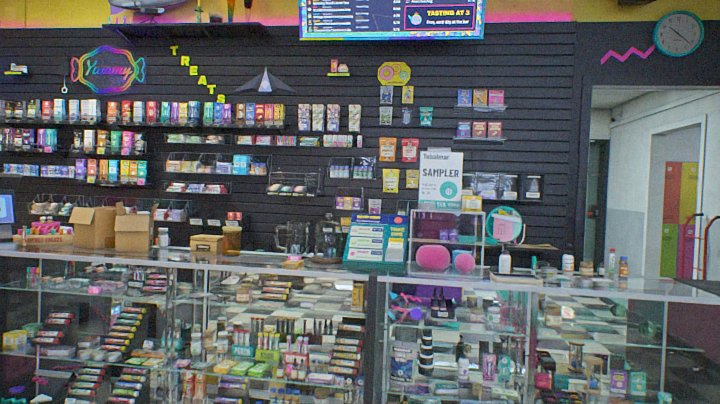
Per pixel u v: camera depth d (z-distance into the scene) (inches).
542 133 128.35
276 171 139.51
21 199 152.67
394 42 133.93
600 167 277.85
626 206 245.25
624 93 230.81
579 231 127.57
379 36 122.63
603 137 271.66
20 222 152.86
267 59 139.60
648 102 225.47
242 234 141.67
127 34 141.97
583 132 127.00
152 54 145.04
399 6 119.84
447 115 132.06
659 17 124.26
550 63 127.74
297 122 138.55
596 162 280.69
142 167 139.14
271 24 140.05
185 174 144.08
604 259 272.25
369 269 72.11
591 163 281.12
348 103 136.19
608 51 126.25
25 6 152.00
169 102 137.50
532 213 129.08
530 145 128.87
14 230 153.24
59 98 150.03
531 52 128.43
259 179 140.59
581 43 127.23
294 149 138.82
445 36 120.17
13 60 152.24
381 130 134.89
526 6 129.18
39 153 151.42
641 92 227.24
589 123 126.74
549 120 128.62
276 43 139.10
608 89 128.54
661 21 122.70
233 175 141.79
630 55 125.46
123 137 140.31
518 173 126.93
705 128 177.41
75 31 148.80
